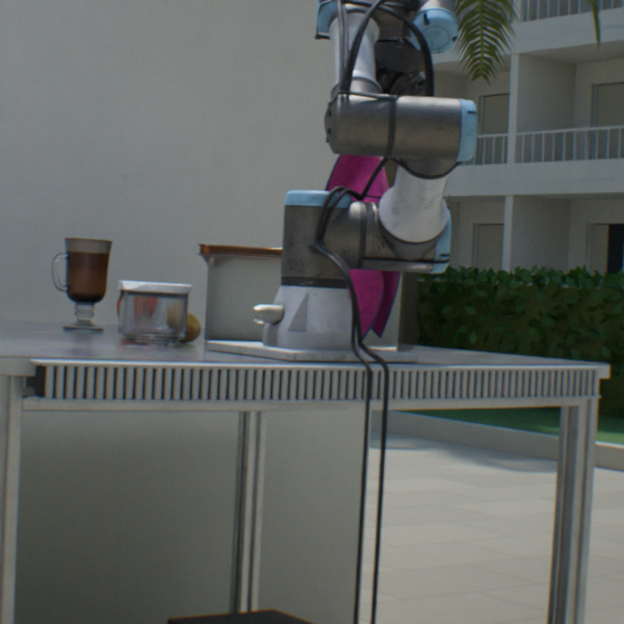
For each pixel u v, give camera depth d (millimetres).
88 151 2919
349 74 1820
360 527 1846
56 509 2842
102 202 2932
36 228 2849
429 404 2006
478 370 2005
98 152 2932
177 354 1895
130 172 2970
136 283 2055
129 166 2969
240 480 2852
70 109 2901
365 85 1849
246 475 2834
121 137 2962
